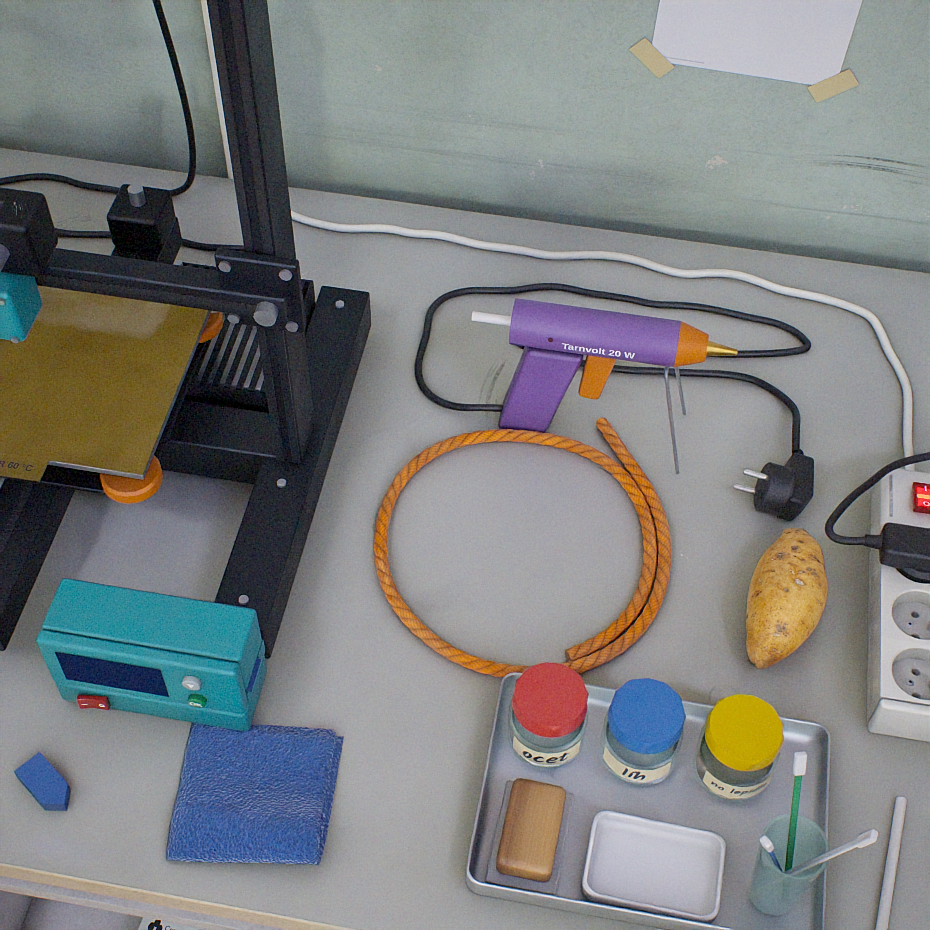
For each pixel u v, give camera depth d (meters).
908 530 0.995
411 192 1.298
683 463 1.104
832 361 1.171
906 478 1.049
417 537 1.059
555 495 1.084
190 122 1.203
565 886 0.896
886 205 1.212
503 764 0.946
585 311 1.025
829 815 0.930
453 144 1.245
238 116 0.790
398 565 1.044
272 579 0.978
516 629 1.012
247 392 1.098
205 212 1.268
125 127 1.299
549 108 1.196
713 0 1.087
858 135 1.161
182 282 0.880
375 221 1.264
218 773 0.935
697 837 0.909
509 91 1.190
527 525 1.067
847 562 1.051
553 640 1.007
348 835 0.918
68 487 0.999
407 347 1.174
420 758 0.951
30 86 1.281
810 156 1.186
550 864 0.876
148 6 1.188
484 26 1.144
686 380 1.156
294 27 1.178
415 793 0.936
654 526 1.068
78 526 1.061
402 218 1.267
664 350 1.014
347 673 0.989
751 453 1.111
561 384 1.065
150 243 1.140
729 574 1.043
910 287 1.223
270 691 0.980
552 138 1.220
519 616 1.019
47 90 1.281
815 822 0.923
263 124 0.802
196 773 0.936
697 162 1.212
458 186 1.282
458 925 0.883
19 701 0.973
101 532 1.058
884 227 1.231
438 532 1.062
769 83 1.137
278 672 0.989
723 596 1.031
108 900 1.286
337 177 1.300
